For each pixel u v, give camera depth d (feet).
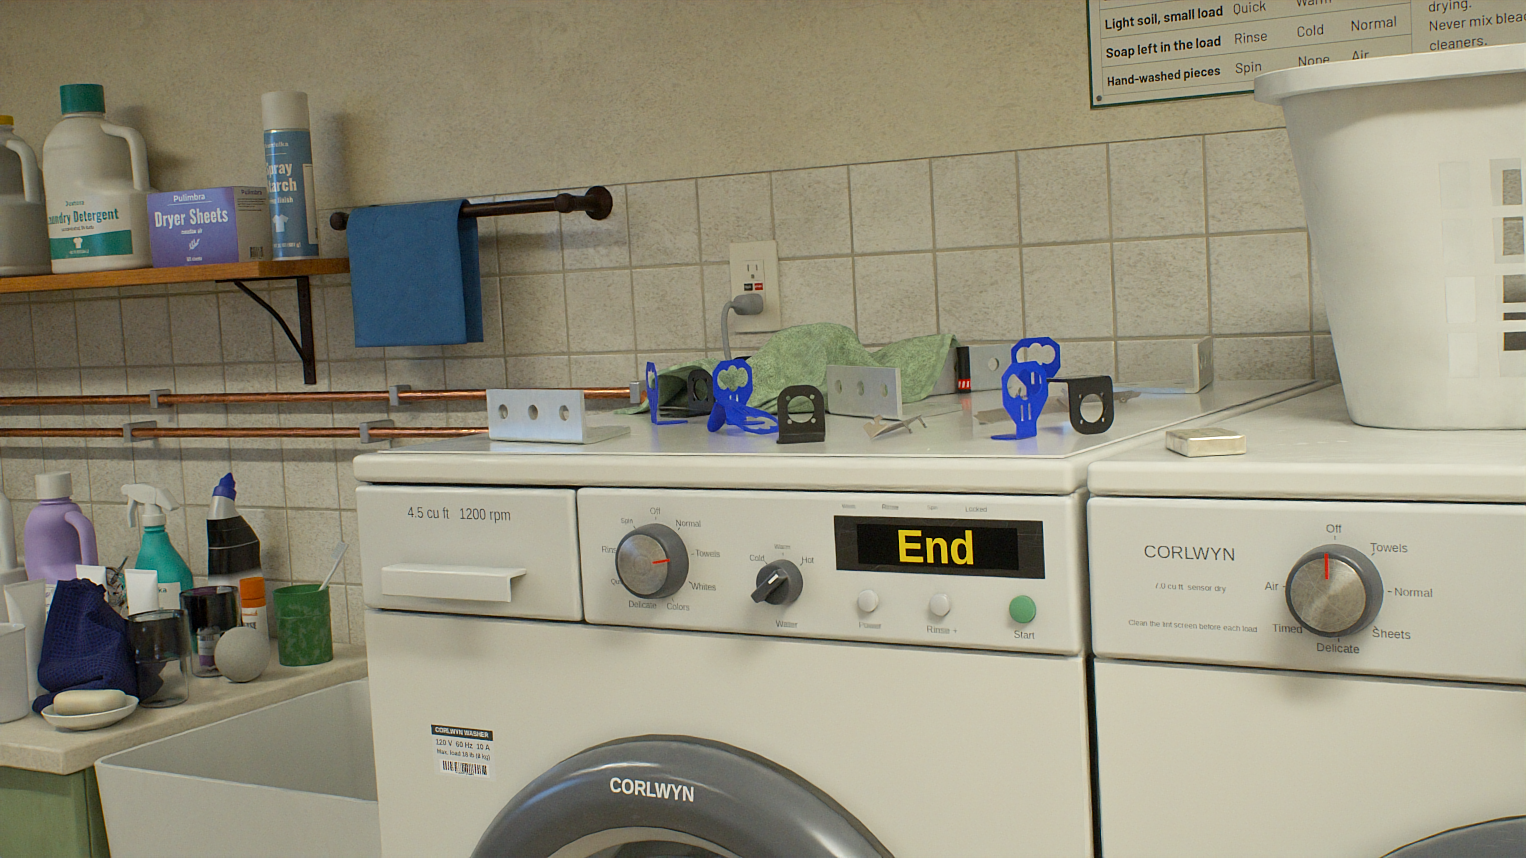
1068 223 7.076
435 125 8.634
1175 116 6.819
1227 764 4.216
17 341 10.339
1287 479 4.075
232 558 9.175
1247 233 6.730
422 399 8.729
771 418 5.470
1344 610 3.957
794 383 6.247
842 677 4.719
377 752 5.585
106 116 9.783
